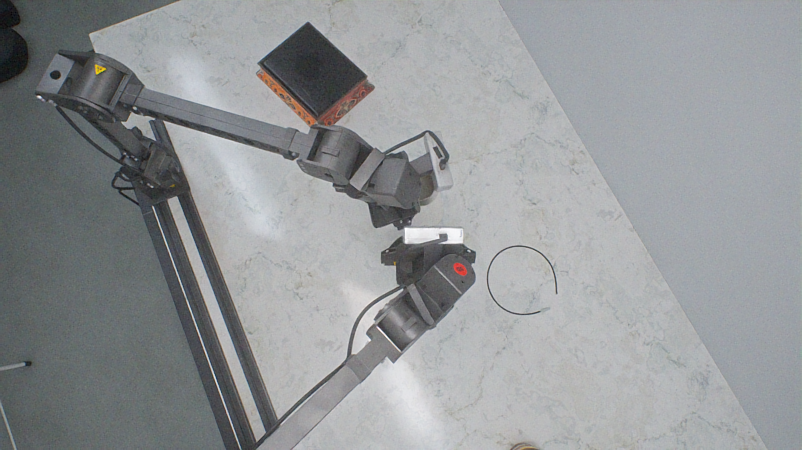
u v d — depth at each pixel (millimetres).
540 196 1360
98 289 1993
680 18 916
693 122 991
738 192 959
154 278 2006
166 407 1887
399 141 1397
